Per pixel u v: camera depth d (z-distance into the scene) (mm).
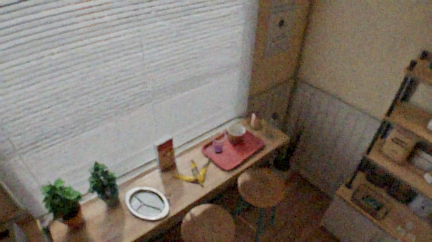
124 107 1147
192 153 1533
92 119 1074
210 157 1481
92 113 1066
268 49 1706
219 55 1376
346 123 1899
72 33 856
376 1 1394
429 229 1468
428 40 1246
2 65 759
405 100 1476
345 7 1563
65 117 1001
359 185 1714
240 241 2000
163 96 1260
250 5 1324
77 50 898
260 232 1853
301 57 2004
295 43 1884
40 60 833
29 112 889
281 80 2026
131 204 1244
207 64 1346
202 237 1409
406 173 1422
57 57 859
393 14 1346
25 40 765
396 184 1628
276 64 1864
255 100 1890
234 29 1337
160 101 1264
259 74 1791
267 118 2203
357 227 1700
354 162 1968
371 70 1588
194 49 1234
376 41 1490
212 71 1385
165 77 1222
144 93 1190
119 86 1080
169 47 1140
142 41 1058
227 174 1407
